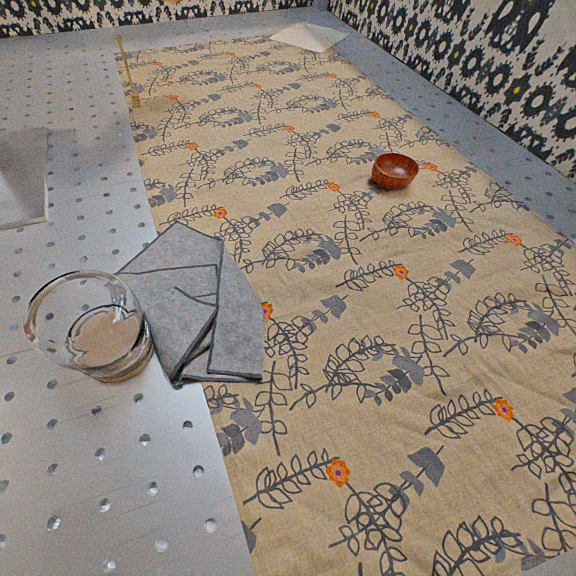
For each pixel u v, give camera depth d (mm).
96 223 420
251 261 384
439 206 440
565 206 443
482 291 361
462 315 344
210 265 375
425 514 246
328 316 342
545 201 448
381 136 536
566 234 413
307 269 378
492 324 338
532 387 301
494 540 237
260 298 353
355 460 266
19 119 563
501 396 296
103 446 272
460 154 508
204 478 259
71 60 699
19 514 245
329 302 352
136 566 229
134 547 234
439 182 469
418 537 238
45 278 370
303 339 327
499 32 511
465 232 413
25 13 742
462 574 226
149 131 541
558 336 330
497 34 515
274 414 286
